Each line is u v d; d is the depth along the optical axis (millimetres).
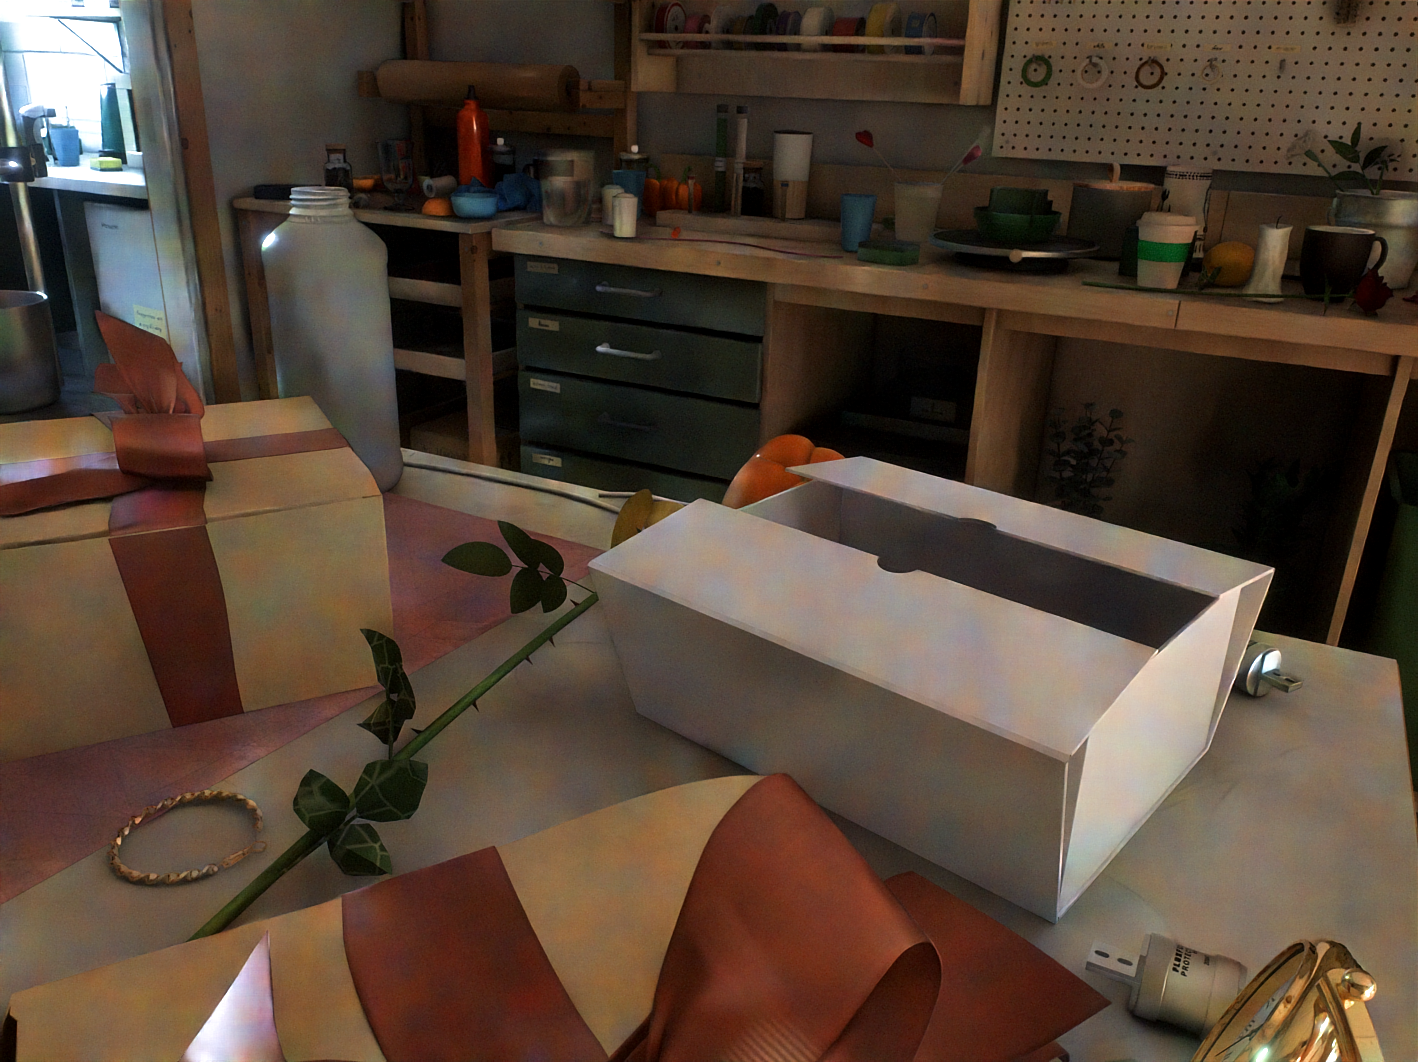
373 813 443
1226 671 561
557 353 2342
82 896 440
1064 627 456
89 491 530
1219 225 2266
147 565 514
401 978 259
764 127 2657
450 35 2964
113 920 428
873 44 2300
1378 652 1846
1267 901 461
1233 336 1772
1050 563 593
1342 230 1776
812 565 512
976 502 606
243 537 532
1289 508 2058
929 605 476
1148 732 478
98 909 433
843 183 2587
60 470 569
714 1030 202
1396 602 1804
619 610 533
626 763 538
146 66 2439
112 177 2953
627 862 297
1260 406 2343
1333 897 465
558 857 299
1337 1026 266
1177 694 498
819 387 2415
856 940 203
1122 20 2220
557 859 298
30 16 3653
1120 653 438
